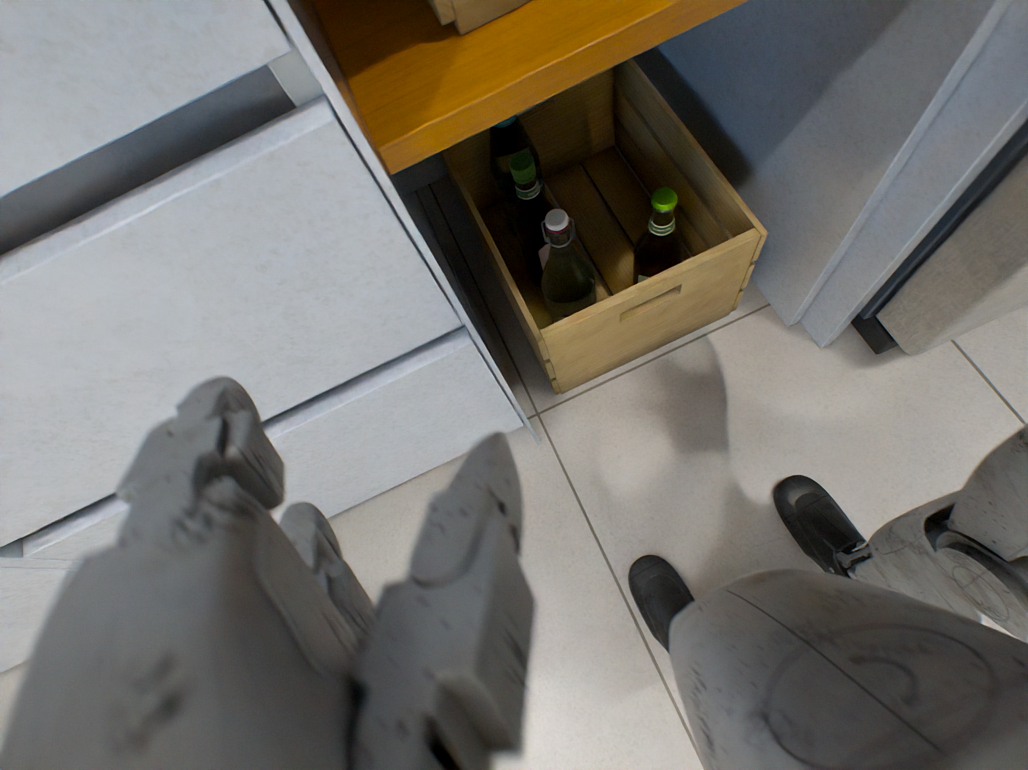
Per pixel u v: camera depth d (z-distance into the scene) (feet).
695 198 2.666
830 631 0.553
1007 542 1.200
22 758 0.212
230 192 0.891
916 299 2.200
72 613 0.265
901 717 0.415
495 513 0.408
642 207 3.196
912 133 1.609
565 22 1.027
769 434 2.664
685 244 3.044
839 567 2.286
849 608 0.581
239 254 1.007
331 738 0.245
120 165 0.939
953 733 0.381
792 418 2.669
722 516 2.578
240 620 0.252
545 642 2.539
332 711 0.260
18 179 0.746
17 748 0.215
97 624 0.254
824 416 2.644
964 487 1.291
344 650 0.344
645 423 2.798
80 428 1.255
